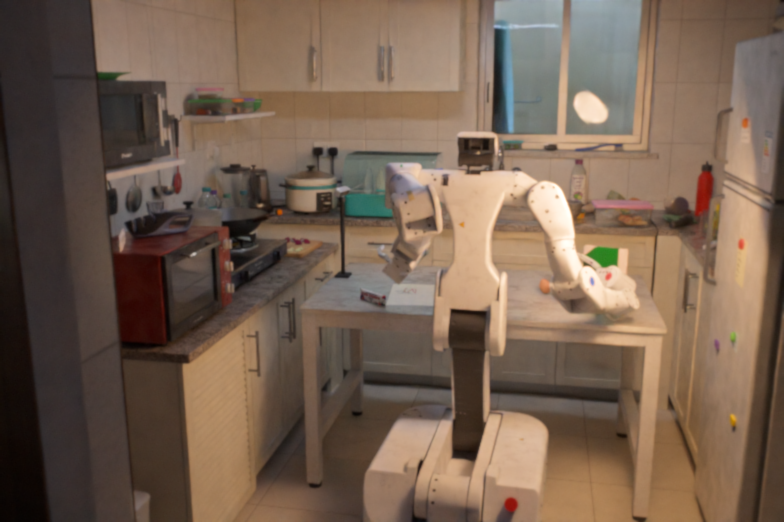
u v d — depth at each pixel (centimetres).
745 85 230.8
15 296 72.8
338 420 349.3
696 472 276.6
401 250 240.6
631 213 367.4
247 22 387.5
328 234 374.4
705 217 372.7
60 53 76.8
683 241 325.5
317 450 286.7
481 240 235.2
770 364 210.4
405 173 223.3
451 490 218.9
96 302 84.9
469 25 395.3
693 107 383.0
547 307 274.2
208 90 333.7
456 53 370.1
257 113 367.4
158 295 219.2
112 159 221.8
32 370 74.6
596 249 272.0
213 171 370.8
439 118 408.8
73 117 79.3
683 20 375.1
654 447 322.9
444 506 218.0
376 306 275.8
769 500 218.4
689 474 300.5
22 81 71.4
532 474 224.4
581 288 227.5
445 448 247.2
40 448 76.4
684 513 273.2
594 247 272.2
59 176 77.5
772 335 208.3
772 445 214.7
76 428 82.2
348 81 384.1
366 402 369.1
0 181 70.3
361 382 351.7
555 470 303.8
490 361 373.0
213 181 371.3
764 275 205.2
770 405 213.9
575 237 351.8
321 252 352.6
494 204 233.2
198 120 343.8
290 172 431.8
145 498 217.9
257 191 382.2
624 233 344.7
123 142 229.0
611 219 367.6
